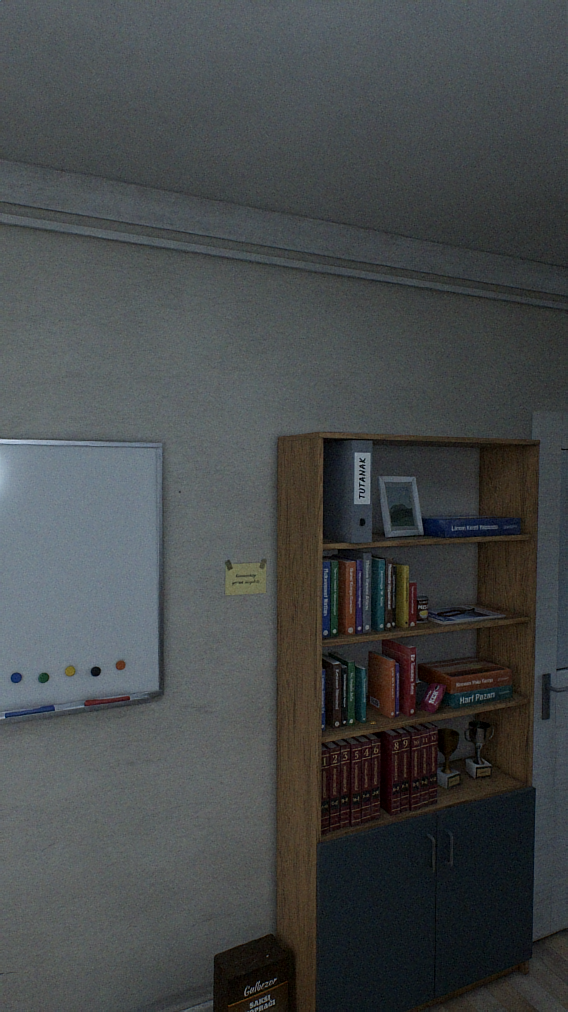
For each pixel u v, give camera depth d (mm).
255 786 2257
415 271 2444
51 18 1224
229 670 2197
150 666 2067
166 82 1422
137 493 2025
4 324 1857
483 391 2608
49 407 1918
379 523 2404
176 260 2059
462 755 2622
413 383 2463
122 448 2000
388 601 2149
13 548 1881
